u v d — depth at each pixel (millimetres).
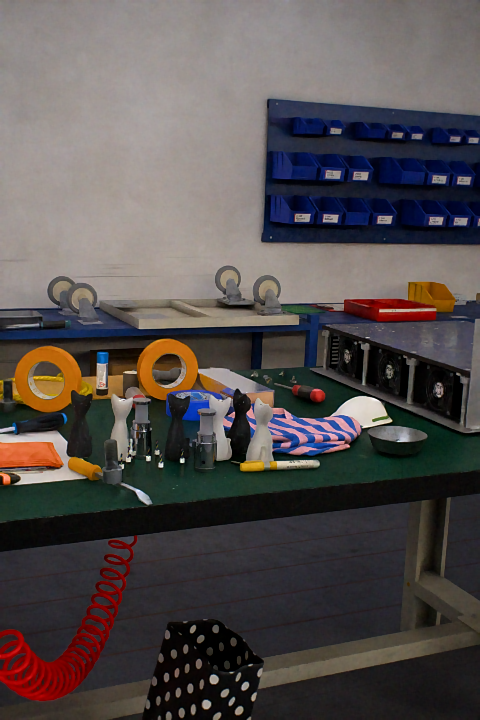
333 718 2286
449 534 3537
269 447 1617
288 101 4386
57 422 1762
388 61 4585
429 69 4687
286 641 2660
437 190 4815
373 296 4805
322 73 4454
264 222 4453
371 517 3685
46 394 2048
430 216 4568
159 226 4268
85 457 1608
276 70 4356
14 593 2893
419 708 2346
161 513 1403
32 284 4082
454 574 3171
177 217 4295
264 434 1608
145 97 4130
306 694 2389
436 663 2572
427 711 2334
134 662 2511
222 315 4066
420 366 2113
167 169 4232
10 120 3916
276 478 1545
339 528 3553
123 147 4132
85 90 4018
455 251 4960
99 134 4078
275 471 1582
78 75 3994
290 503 1493
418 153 4728
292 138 4430
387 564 3232
